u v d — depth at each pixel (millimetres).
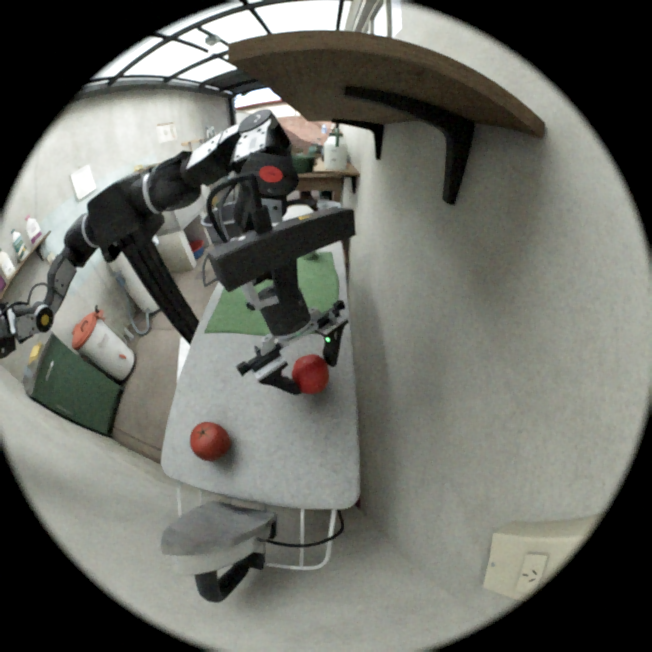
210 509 166
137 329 1478
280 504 221
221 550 91
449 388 232
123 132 570
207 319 424
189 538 78
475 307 186
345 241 1447
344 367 361
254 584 116
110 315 1226
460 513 134
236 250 111
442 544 130
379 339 593
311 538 335
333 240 157
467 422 181
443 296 256
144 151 1013
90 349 776
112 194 170
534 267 96
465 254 196
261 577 140
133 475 416
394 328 467
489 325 163
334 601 90
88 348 758
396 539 255
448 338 244
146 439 918
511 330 130
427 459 252
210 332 402
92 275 939
